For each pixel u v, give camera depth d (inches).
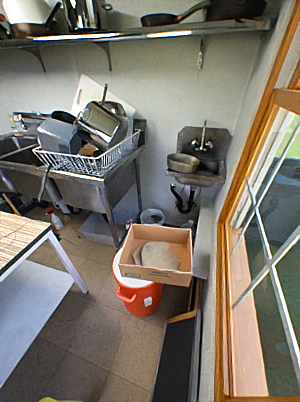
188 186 58.99
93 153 37.79
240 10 24.94
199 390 25.79
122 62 42.07
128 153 46.65
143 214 67.23
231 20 25.06
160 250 38.01
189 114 44.70
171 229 37.84
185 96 42.43
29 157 52.69
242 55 34.78
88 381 35.60
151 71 41.37
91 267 57.21
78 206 45.05
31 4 33.54
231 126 43.41
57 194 47.24
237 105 40.28
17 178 45.60
